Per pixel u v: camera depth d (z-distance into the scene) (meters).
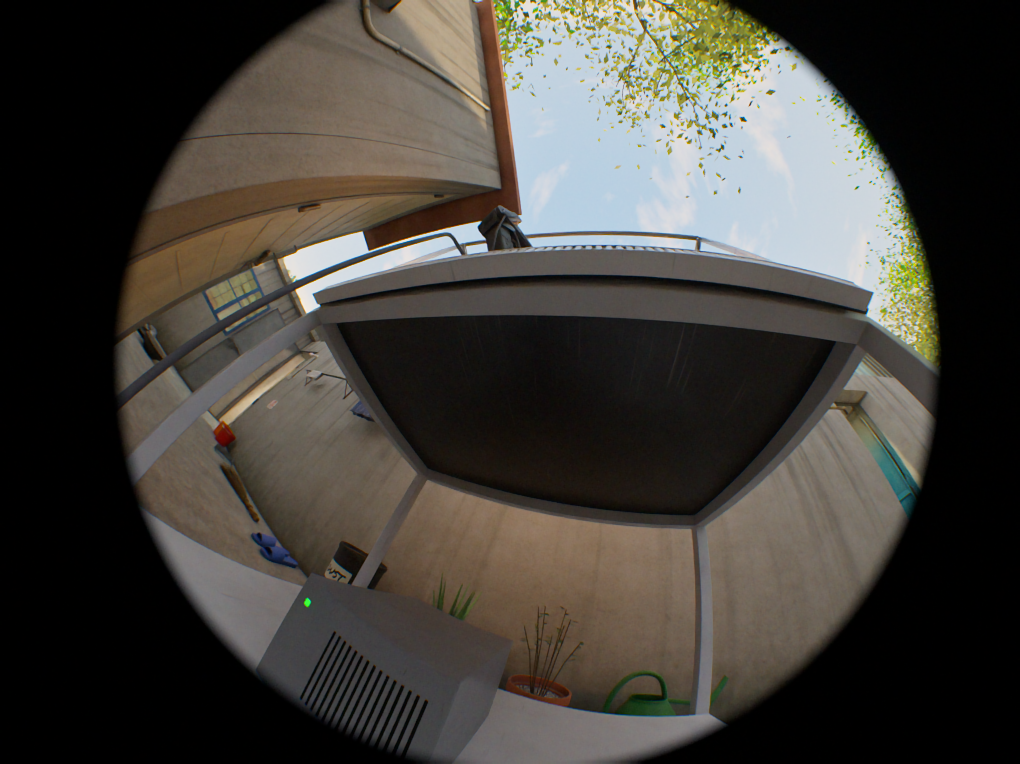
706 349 0.281
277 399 2.144
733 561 0.629
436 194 1.042
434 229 1.606
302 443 1.518
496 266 0.274
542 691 0.352
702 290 0.217
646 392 0.356
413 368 0.490
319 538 0.880
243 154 0.162
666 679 0.335
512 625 0.618
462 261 0.281
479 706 0.130
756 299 0.190
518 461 0.604
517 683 0.378
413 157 0.596
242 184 0.187
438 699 0.085
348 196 0.571
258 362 0.302
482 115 0.921
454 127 0.744
